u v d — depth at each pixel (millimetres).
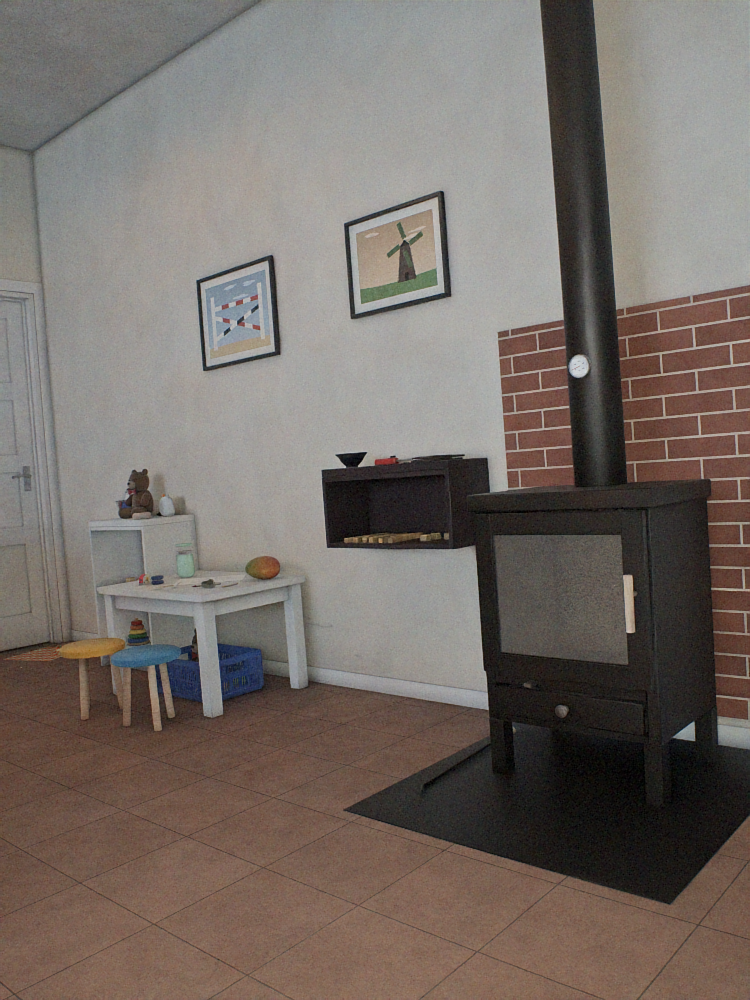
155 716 3051
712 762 2331
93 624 4872
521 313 2819
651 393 2531
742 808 2025
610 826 1991
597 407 2325
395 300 3162
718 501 2423
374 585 3365
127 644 4252
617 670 2100
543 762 2455
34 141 4778
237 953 1566
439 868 1854
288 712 3190
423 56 2996
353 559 3431
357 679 3463
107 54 3871
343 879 1835
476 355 2953
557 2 2288
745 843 1848
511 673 2314
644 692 2082
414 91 3036
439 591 3148
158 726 3051
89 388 4693
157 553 3958
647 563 2044
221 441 3940
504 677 2359
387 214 3154
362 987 1434
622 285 2573
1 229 4784
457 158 2937
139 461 4413
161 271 4153
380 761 2578
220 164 3791
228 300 3810
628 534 2053
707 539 2329
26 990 1478
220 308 3852
